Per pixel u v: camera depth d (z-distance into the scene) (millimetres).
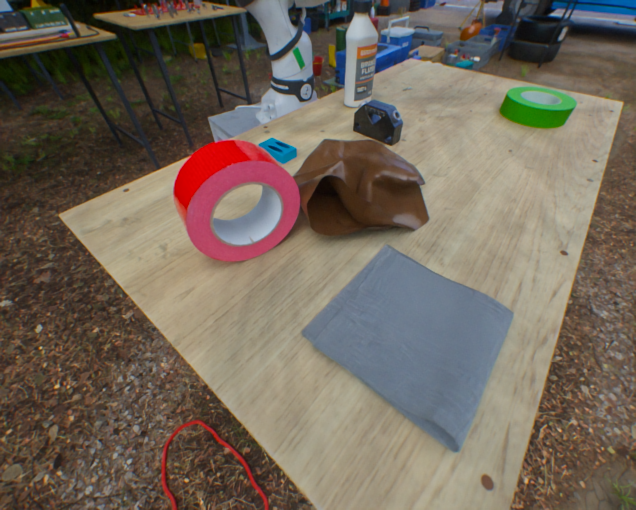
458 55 3947
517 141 561
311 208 368
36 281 1322
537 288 322
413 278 323
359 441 222
